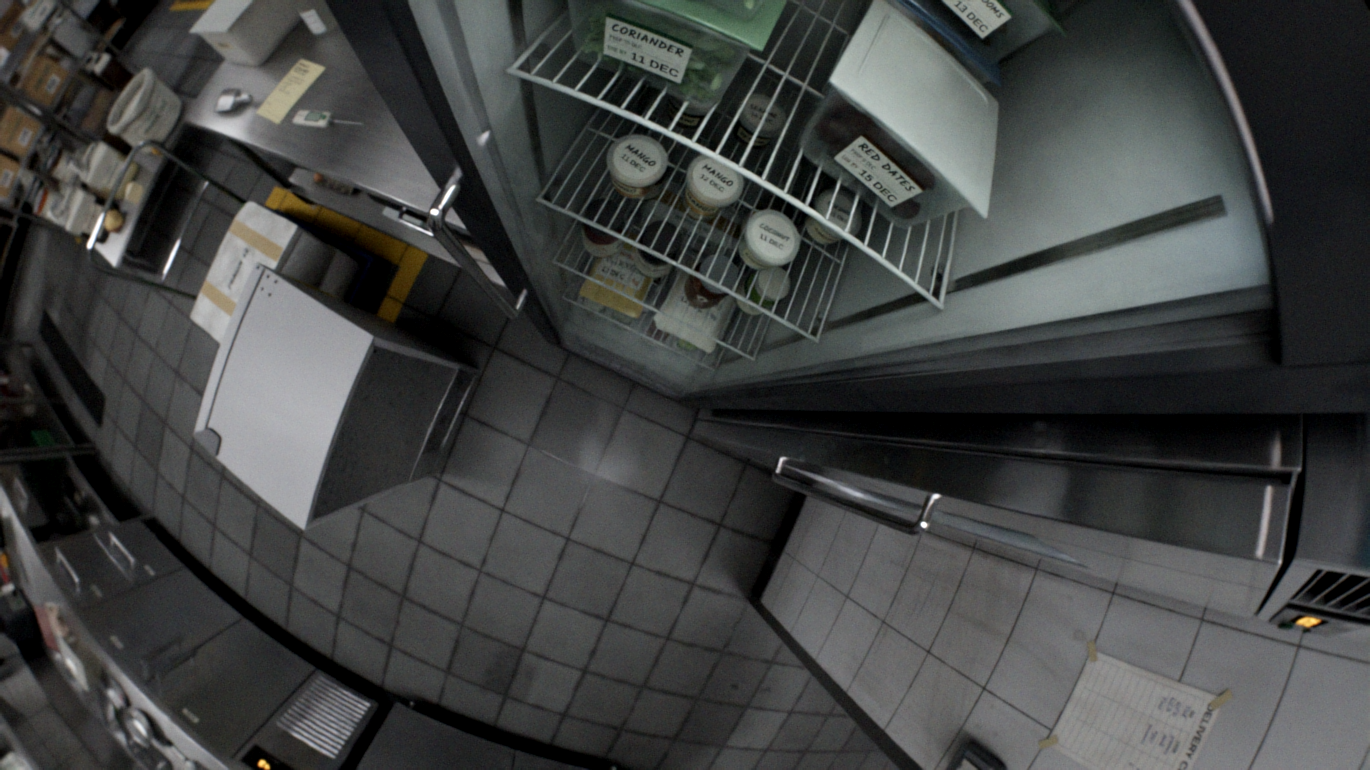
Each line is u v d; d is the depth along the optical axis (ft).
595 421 5.356
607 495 5.363
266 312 2.062
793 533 5.548
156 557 2.818
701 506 5.642
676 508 5.563
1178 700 0.759
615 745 5.229
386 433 3.053
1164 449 0.559
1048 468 0.914
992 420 1.184
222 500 3.903
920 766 2.065
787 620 4.688
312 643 4.189
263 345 2.056
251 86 1.893
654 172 1.718
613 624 5.316
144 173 2.497
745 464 5.799
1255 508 0.288
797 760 5.947
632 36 0.815
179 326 3.684
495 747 4.301
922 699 2.451
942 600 2.825
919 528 1.446
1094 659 1.399
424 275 4.865
